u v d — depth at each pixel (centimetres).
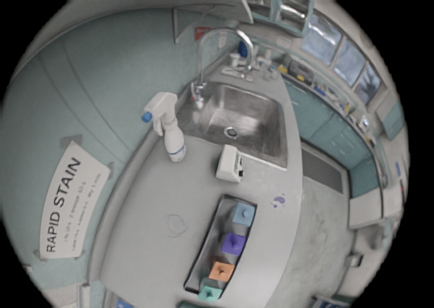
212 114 70.4
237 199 34.2
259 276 22.9
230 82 65.0
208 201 34.5
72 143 13.6
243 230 30.1
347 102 78.8
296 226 29.6
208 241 28.9
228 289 21.4
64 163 12.5
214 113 74.0
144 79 26.1
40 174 7.0
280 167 39.2
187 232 30.3
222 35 59.7
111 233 27.8
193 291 20.7
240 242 22.6
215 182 37.1
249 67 32.0
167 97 20.3
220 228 30.6
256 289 20.4
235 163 32.7
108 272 20.5
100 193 24.1
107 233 25.8
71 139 13.3
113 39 10.8
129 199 33.6
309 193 120.8
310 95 90.7
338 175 131.1
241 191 35.8
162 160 40.1
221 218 31.9
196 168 39.0
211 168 39.1
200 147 42.6
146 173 37.8
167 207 33.3
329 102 79.2
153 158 40.4
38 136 5.8
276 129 52.1
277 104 57.3
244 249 26.1
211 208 33.5
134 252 26.1
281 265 23.7
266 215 32.2
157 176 37.5
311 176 131.7
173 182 36.8
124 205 32.6
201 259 26.3
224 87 63.1
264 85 67.5
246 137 66.3
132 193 34.6
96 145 20.1
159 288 20.9
